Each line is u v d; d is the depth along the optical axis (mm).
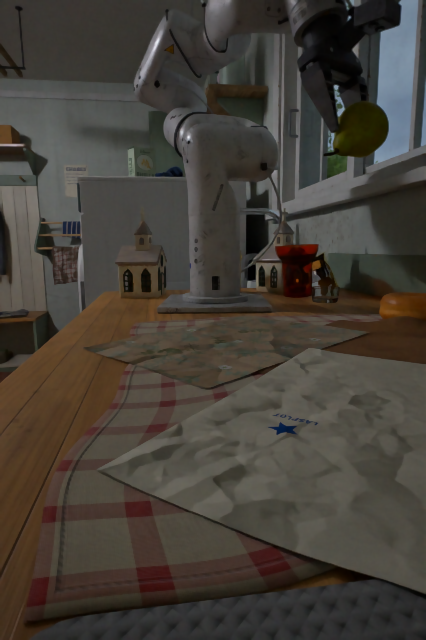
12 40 2867
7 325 3812
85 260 1713
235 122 812
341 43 544
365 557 139
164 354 418
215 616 116
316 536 151
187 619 115
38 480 197
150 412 273
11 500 181
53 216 3729
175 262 1765
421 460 206
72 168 3683
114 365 390
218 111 1971
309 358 391
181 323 595
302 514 165
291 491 181
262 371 358
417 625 113
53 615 122
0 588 134
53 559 144
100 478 195
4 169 3612
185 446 224
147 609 119
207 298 729
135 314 691
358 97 587
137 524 162
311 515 164
